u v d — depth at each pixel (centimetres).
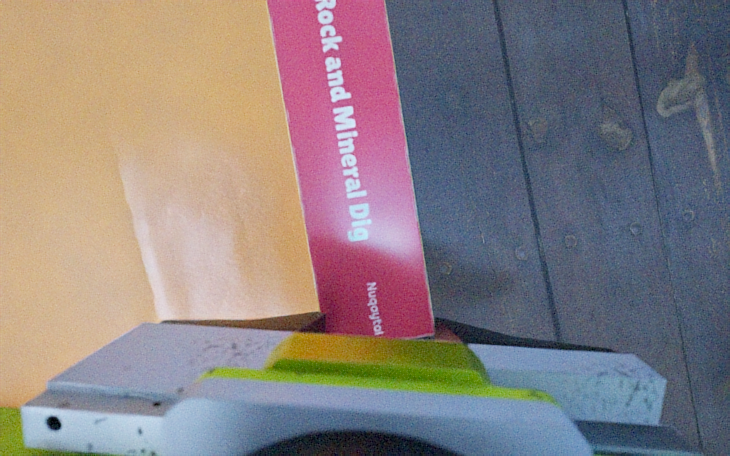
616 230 24.8
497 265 24.6
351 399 5.0
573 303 24.9
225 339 8.8
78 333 23.6
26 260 23.2
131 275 23.5
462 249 24.4
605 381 7.9
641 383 7.9
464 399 5.1
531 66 24.0
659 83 24.4
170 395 6.8
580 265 24.8
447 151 24.0
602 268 24.9
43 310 23.5
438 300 24.5
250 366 7.7
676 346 25.4
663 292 25.2
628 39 24.1
